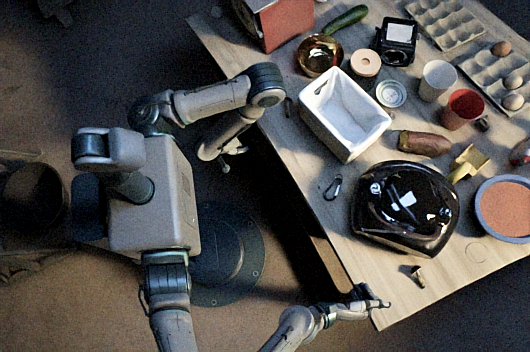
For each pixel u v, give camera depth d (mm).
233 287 1877
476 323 1378
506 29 968
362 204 972
